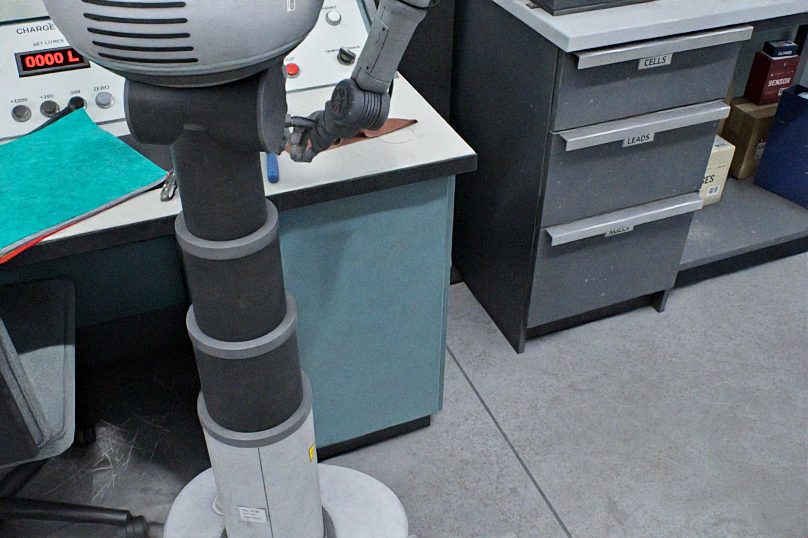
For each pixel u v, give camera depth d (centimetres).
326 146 110.9
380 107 102.9
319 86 147.5
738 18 157.1
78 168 121.7
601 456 174.7
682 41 154.2
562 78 152.4
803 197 223.7
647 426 181.6
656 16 152.4
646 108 165.2
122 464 172.7
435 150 129.2
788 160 223.0
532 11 154.6
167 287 186.7
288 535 115.3
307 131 115.7
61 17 65.2
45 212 112.6
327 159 126.8
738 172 235.8
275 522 112.4
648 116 166.2
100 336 189.8
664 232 190.9
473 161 129.3
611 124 163.3
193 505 133.4
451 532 159.5
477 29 179.9
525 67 163.5
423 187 132.9
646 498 166.0
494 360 198.4
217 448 104.3
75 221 112.0
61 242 110.0
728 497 166.3
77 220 112.1
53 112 133.5
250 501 109.0
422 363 158.7
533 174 170.8
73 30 65.2
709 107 169.5
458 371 195.4
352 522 130.9
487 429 180.7
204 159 79.1
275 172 120.3
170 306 192.4
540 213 172.3
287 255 130.4
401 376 158.6
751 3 158.3
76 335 187.1
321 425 158.1
